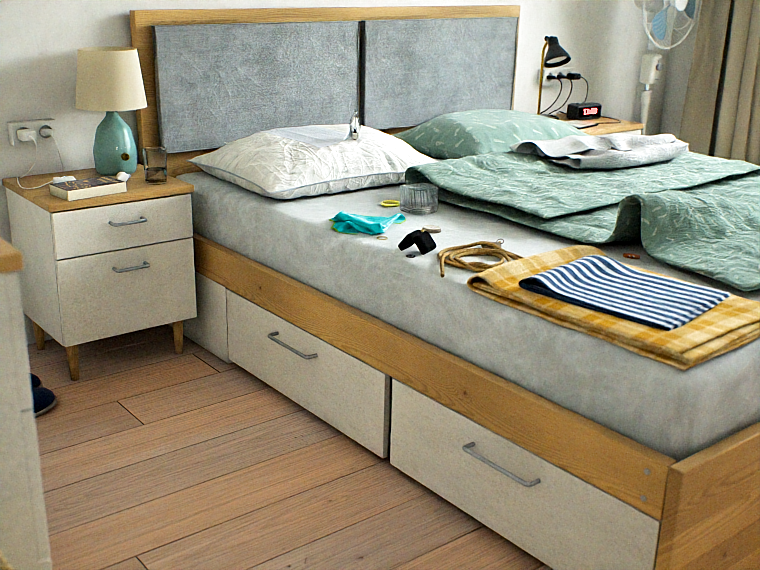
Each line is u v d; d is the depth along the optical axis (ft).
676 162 10.136
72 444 7.829
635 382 5.548
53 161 9.507
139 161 10.004
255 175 8.970
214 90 10.048
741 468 5.675
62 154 9.545
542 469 6.133
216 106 10.117
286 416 8.390
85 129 9.623
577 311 6.001
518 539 6.456
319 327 7.949
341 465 7.589
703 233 7.523
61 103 9.396
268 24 10.267
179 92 9.818
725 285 6.805
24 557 4.346
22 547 4.325
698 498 5.430
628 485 5.567
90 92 8.943
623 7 14.371
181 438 7.965
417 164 9.658
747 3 13.203
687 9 13.581
